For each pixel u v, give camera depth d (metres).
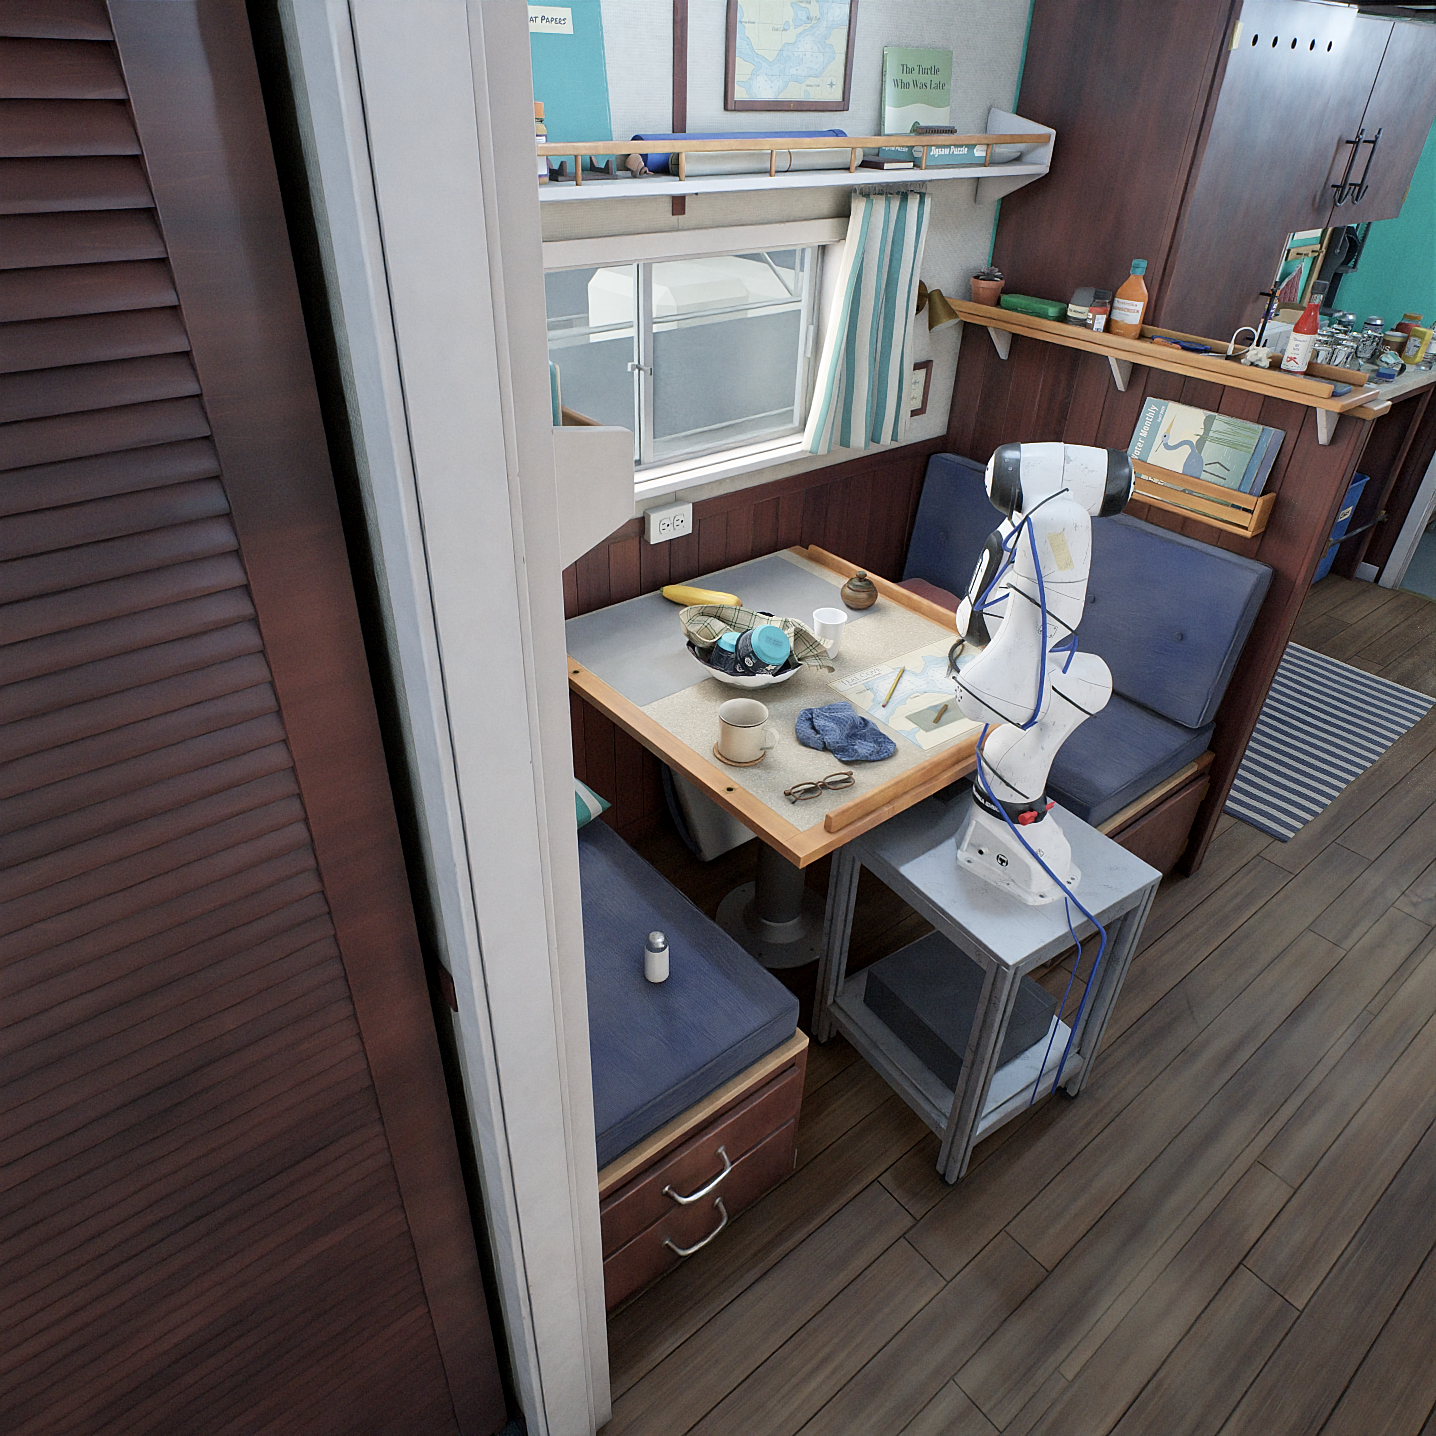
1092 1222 1.853
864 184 2.090
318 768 0.789
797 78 1.975
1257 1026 2.249
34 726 0.649
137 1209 0.871
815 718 1.821
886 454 2.657
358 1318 1.146
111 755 0.683
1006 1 2.238
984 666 1.561
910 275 2.235
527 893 0.867
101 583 0.640
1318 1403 1.613
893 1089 2.078
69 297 0.558
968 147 2.132
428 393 0.612
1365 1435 1.577
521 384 0.677
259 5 0.587
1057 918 1.648
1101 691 1.584
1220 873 2.676
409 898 0.910
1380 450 4.036
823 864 2.651
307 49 0.528
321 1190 1.017
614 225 1.869
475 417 0.639
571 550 0.950
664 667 2.028
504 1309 1.342
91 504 0.616
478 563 0.688
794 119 2.019
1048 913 1.657
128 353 0.586
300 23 0.524
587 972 1.685
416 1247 1.152
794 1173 1.916
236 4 0.544
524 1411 1.408
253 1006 0.858
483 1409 1.426
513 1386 1.490
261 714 0.741
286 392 0.649
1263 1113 2.061
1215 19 2.024
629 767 2.562
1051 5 2.263
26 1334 0.854
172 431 0.619
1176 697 2.360
